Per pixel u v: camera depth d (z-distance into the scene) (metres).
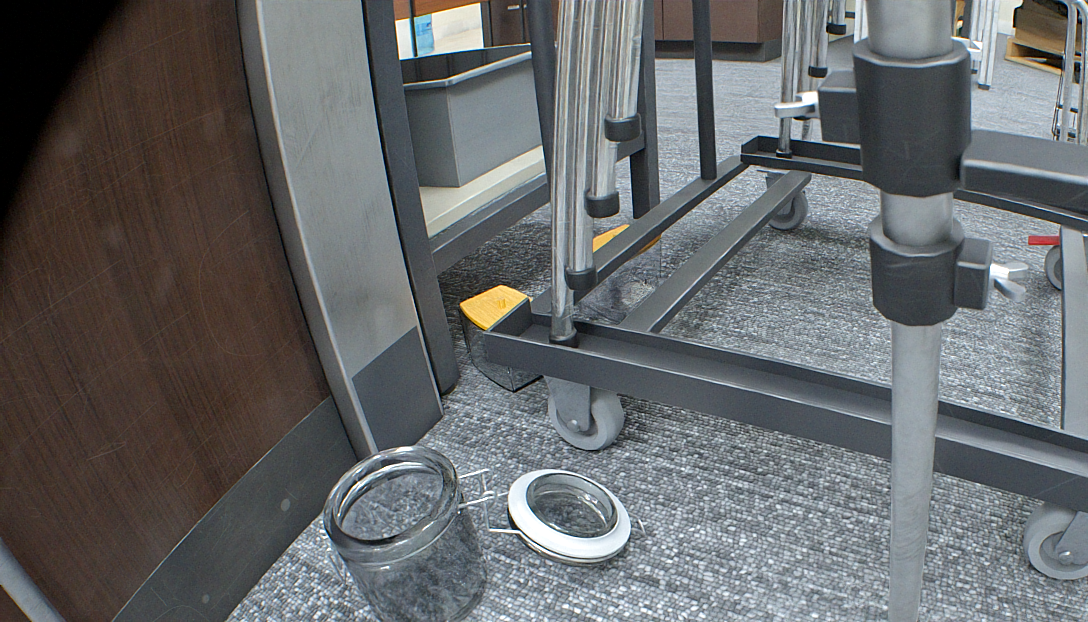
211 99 0.323
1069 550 0.486
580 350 0.508
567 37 0.401
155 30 0.251
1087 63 0.802
